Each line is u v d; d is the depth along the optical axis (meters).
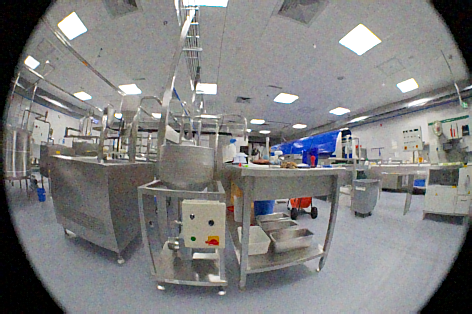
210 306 0.555
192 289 0.691
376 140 4.025
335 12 1.135
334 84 3.105
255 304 0.593
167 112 1.200
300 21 1.496
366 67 2.073
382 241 0.962
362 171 2.542
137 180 1.226
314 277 0.795
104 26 1.065
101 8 0.690
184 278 0.655
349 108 4.416
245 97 4.524
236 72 3.121
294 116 6.158
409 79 1.679
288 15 1.426
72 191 0.642
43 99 1.486
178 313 0.439
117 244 0.713
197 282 0.648
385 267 0.562
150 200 1.527
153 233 1.397
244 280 0.736
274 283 0.800
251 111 5.889
